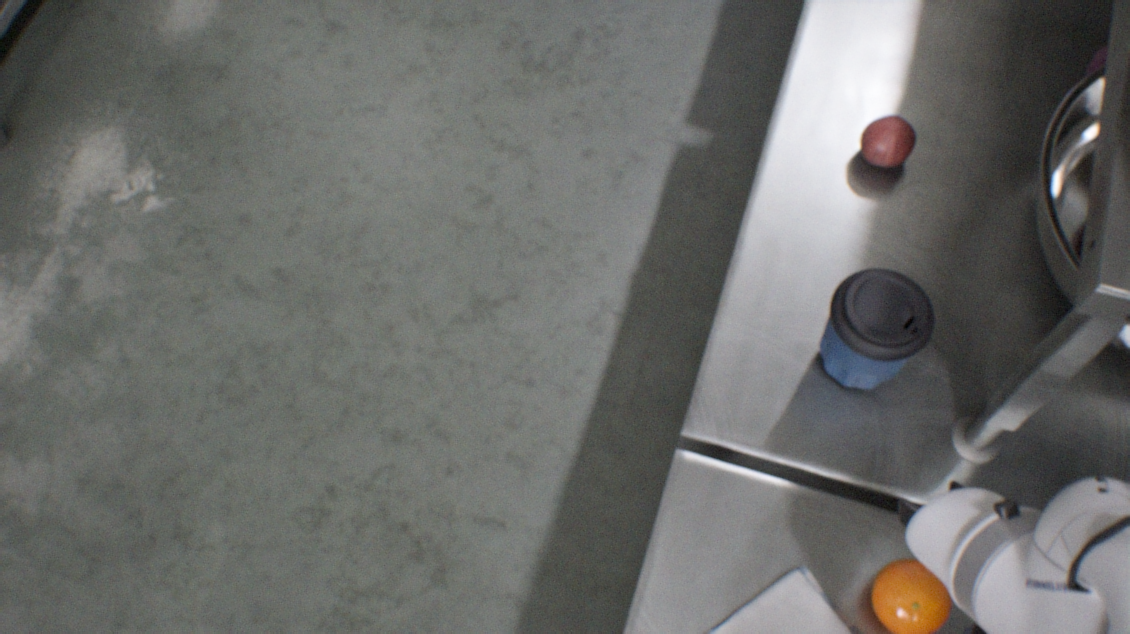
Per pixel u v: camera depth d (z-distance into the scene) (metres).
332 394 2.019
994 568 0.625
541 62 2.348
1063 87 1.247
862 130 1.189
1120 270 0.714
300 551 1.892
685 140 2.257
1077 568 0.555
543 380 2.027
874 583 0.936
